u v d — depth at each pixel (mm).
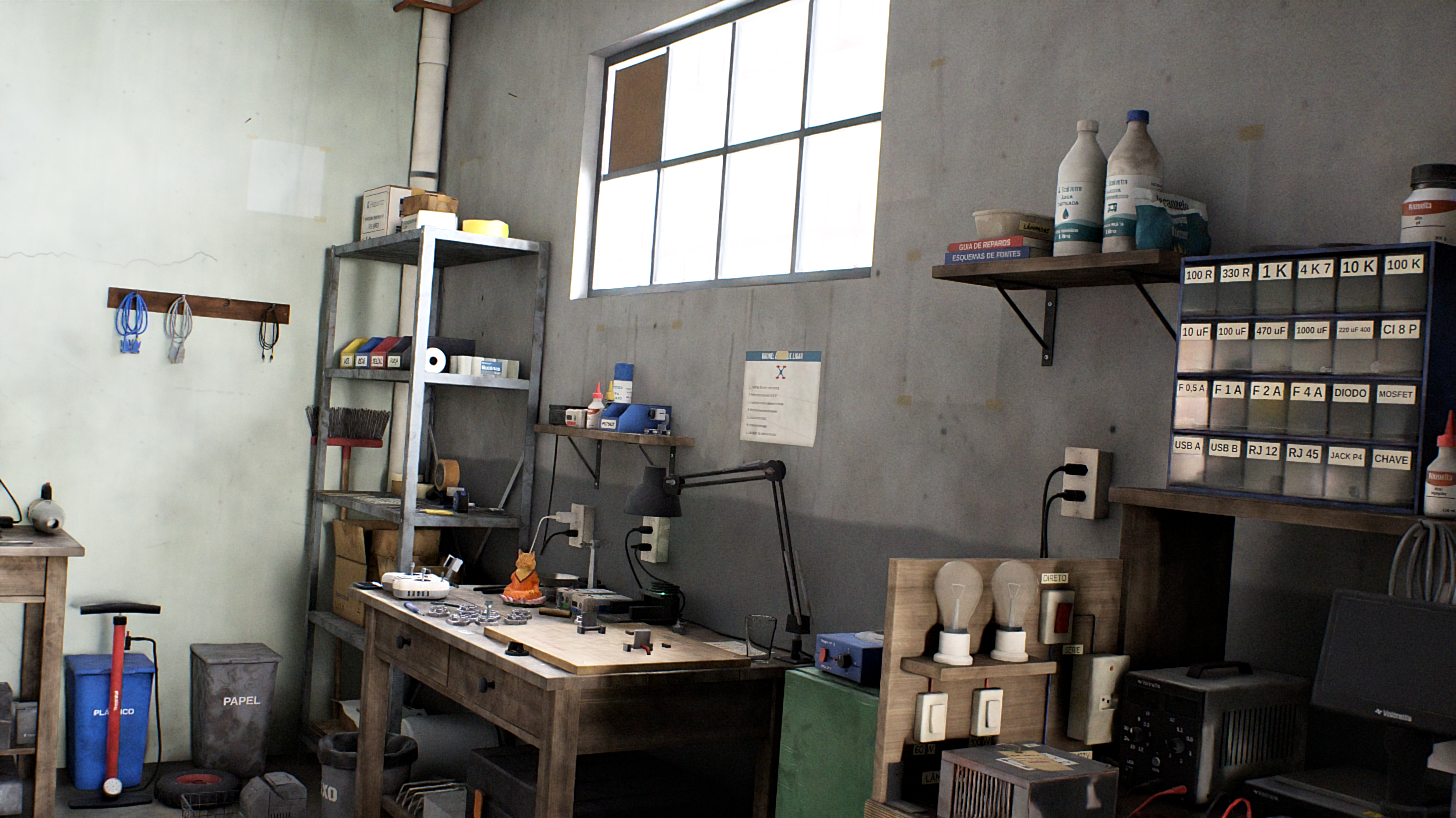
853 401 2901
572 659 2660
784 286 3138
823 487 2970
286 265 4769
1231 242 2128
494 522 4110
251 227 4698
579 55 4103
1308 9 2033
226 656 4439
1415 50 1884
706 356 3399
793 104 5776
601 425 3504
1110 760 1875
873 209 5284
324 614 4646
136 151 4481
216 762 4427
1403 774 1287
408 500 3956
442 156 5003
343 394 4897
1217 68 2168
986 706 1741
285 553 4803
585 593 3420
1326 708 1338
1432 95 1860
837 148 5500
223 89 4627
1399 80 1902
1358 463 1682
